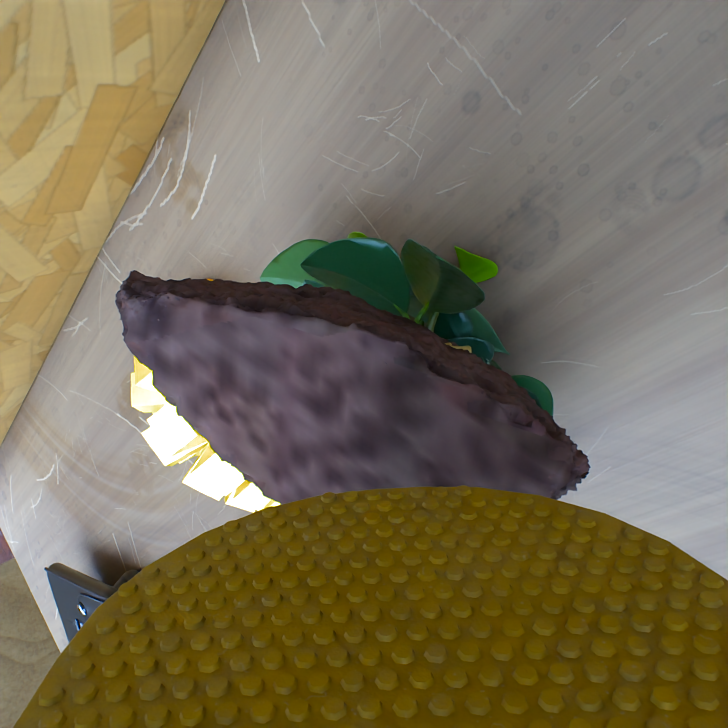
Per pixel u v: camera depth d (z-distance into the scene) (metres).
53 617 0.620
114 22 0.241
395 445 0.151
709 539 0.194
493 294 0.219
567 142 0.190
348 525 0.119
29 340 0.430
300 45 0.243
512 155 0.201
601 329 0.198
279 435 0.161
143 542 0.449
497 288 0.217
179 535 0.412
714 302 0.176
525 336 0.215
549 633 0.090
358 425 0.152
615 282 0.191
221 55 0.271
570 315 0.203
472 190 0.213
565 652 0.086
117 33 0.246
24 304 0.386
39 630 1.285
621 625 0.091
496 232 0.212
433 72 0.211
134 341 0.168
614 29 0.174
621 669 0.083
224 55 0.270
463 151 0.212
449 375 0.146
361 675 0.085
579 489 0.218
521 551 0.107
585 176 0.189
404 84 0.219
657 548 0.105
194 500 0.388
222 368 0.161
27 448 0.543
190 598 0.102
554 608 0.094
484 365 0.180
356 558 0.108
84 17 0.233
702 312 0.179
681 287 0.180
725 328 0.176
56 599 0.502
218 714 0.081
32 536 0.596
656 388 0.192
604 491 0.212
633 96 0.175
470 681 0.083
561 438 0.138
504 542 0.110
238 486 0.306
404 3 0.211
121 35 0.248
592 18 0.177
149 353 0.167
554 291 0.204
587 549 0.108
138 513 0.441
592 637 0.089
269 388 0.158
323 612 0.098
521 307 0.213
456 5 0.200
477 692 0.081
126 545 0.468
